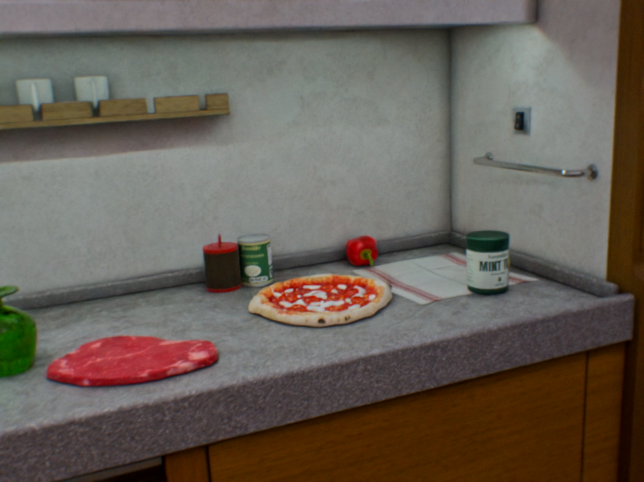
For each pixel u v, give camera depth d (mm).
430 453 1144
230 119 1516
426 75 1682
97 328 1281
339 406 1036
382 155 1681
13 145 1358
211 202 1539
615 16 1188
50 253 1428
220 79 1489
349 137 1636
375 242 1595
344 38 1579
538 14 1373
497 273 1335
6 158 1358
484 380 1156
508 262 1356
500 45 1502
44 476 883
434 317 1238
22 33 1030
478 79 1597
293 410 1006
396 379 1067
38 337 1250
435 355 1086
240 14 1145
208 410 953
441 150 1743
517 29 1440
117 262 1485
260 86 1526
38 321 1342
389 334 1166
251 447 1009
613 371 1273
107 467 914
